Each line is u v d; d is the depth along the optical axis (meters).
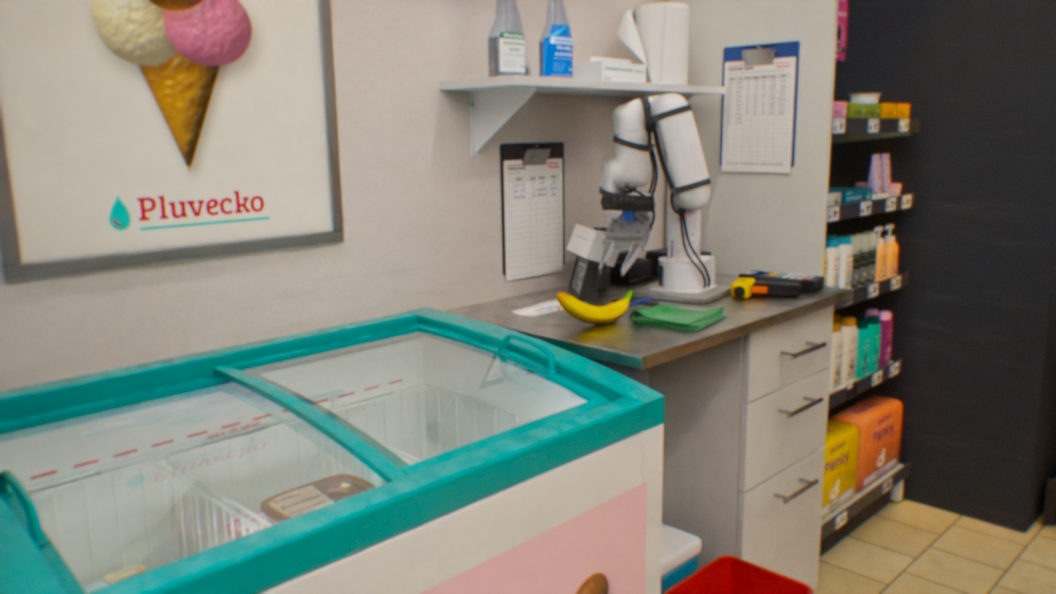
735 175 2.362
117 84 1.400
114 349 1.456
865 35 2.816
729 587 1.985
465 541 1.157
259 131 1.589
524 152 2.095
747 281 2.070
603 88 1.923
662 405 1.459
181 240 1.510
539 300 2.065
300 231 1.678
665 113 1.907
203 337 1.568
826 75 2.137
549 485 1.270
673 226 2.066
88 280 1.412
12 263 1.318
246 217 1.593
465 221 1.992
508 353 1.615
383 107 1.787
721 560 1.975
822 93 2.151
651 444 1.451
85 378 1.371
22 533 0.909
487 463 1.167
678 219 2.054
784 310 1.914
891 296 2.886
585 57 2.218
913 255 2.814
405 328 1.772
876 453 2.724
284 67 1.609
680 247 2.064
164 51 1.447
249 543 0.941
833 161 2.958
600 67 2.005
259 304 1.641
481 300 2.062
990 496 2.756
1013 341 2.639
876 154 2.850
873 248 2.631
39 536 0.945
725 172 2.383
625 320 1.833
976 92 2.607
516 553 1.235
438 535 1.120
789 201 2.259
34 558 0.873
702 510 2.053
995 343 2.676
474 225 2.014
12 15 1.281
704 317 1.788
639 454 1.429
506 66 1.827
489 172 2.027
